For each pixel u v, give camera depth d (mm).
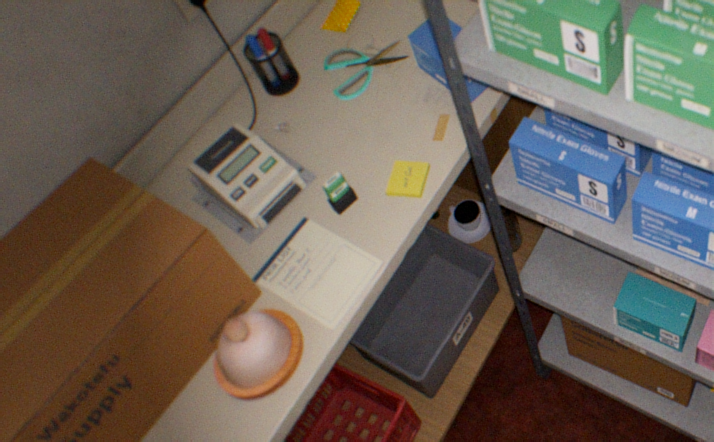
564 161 1317
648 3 1212
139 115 1379
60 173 1271
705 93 1012
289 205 1390
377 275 1304
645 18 1012
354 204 1389
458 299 2152
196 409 1176
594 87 1101
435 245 2185
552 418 2092
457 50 1161
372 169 1434
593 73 1078
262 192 1351
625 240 1370
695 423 1942
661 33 995
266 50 1539
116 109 1332
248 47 1498
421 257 2184
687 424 1941
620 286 1743
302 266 1310
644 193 1275
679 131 1061
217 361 1200
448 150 1456
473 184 2326
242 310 1257
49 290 1067
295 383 1197
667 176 1392
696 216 1247
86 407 1037
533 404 2116
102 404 1059
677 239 1304
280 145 1472
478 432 2074
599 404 2112
